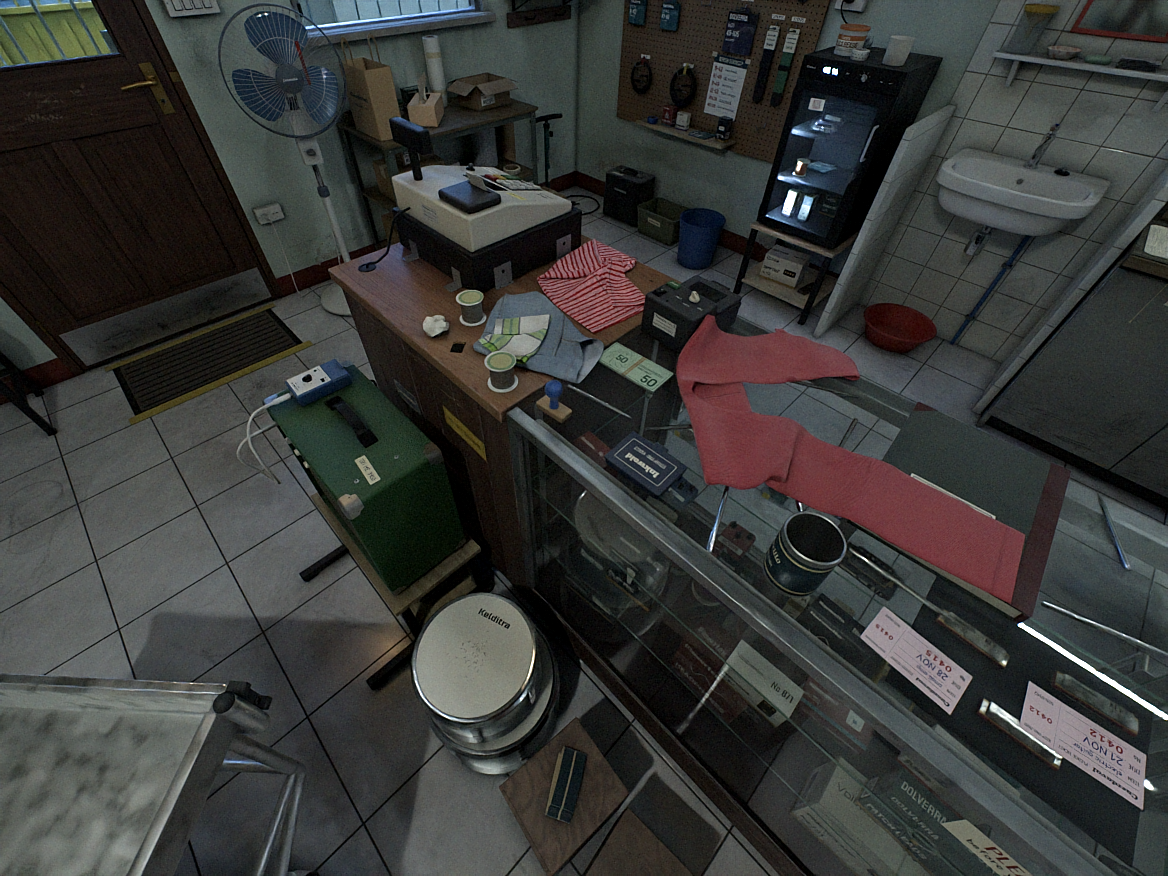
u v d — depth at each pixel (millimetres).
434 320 981
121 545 1654
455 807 1183
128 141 1970
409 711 1322
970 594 629
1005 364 2148
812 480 743
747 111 2601
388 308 1065
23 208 1862
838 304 2394
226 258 2424
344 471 1002
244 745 835
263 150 2286
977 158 1961
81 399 2133
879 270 2537
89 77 1803
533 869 1108
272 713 1316
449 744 1090
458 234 1044
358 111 2259
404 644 1441
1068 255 2000
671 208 3221
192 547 1651
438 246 1110
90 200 1974
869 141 1925
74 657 1409
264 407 1101
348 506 946
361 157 2602
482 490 1207
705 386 890
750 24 2377
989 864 544
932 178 2194
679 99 2812
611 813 954
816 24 2206
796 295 2567
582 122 3447
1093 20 1660
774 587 632
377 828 1155
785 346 971
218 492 1805
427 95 2495
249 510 1753
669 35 2696
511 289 1121
